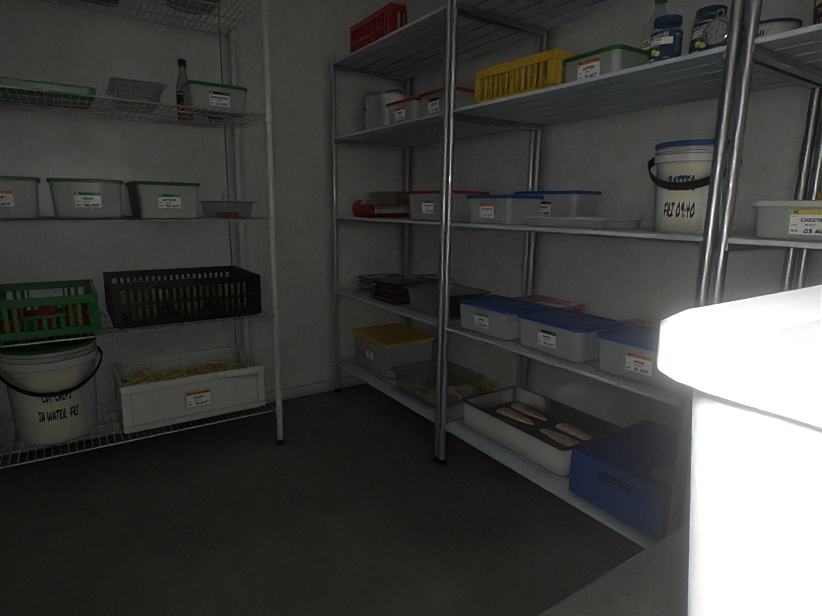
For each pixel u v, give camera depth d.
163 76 2.195
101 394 2.266
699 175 1.260
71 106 1.884
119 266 2.222
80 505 1.773
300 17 2.473
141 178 2.213
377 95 2.435
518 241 2.290
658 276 1.761
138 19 2.089
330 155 2.676
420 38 2.138
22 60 1.930
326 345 2.848
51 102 1.795
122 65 2.107
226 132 2.373
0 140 1.933
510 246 2.334
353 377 2.974
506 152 2.300
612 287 1.914
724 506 0.115
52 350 1.787
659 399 1.274
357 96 2.705
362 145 2.719
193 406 2.052
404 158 2.923
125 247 2.222
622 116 1.816
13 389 1.783
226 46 2.313
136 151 2.186
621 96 1.523
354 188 2.784
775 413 0.103
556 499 1.854
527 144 2.193
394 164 2.898
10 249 2.004
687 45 1.609
